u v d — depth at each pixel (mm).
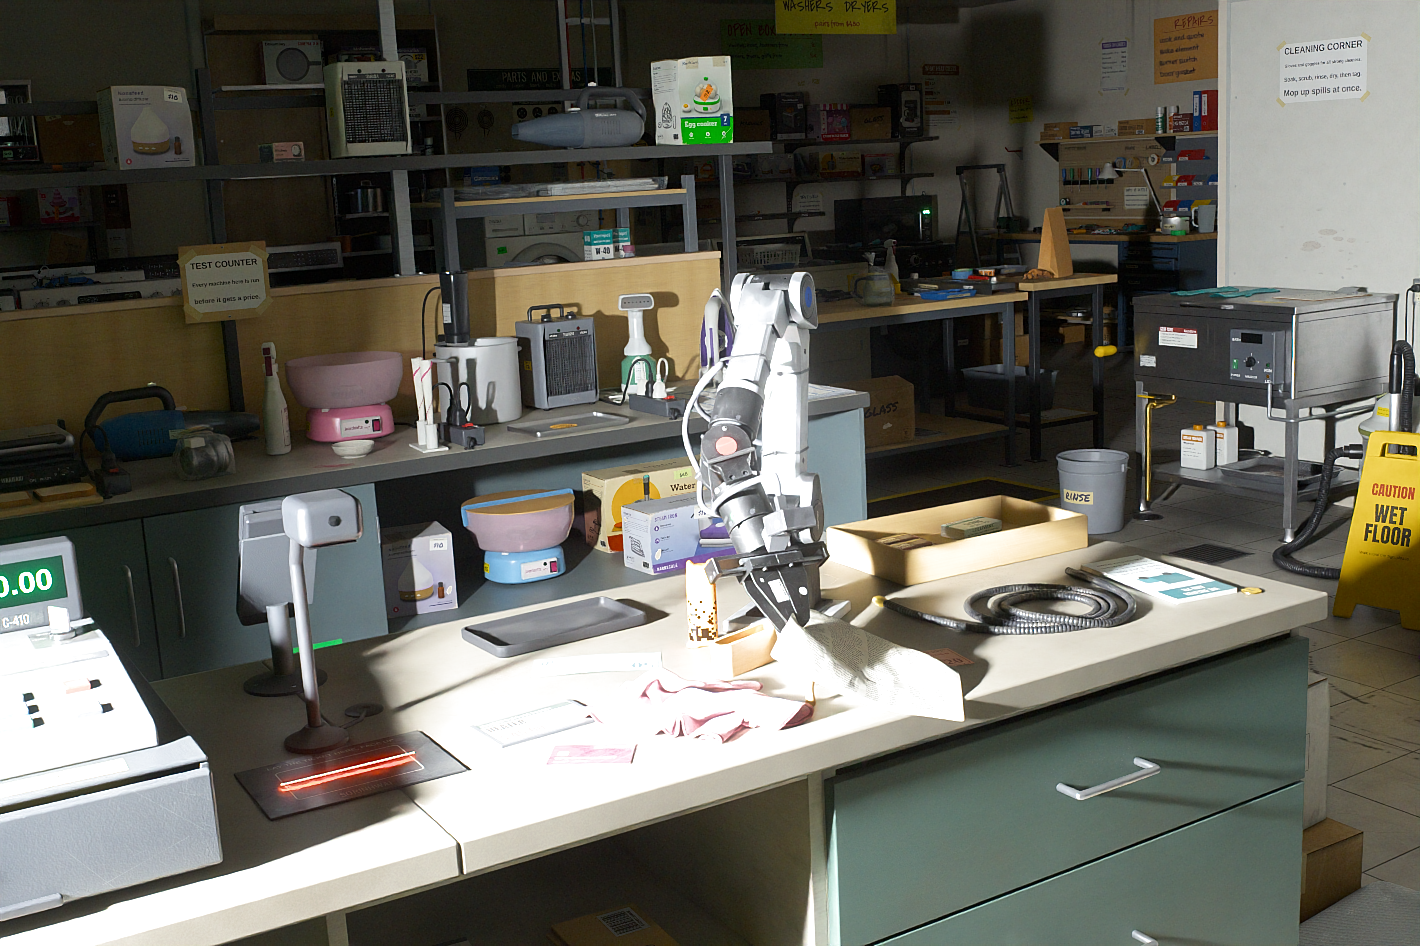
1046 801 1771
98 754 1306
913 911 1685
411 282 4050
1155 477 6354
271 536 1745
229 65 10158
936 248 9690
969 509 2400
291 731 1666
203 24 10048
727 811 1765
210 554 3232
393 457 3469
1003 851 1746
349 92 3721
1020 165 13247
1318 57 6134
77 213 9505
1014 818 1747
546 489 4320
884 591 2098
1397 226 5942
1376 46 5903
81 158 9454
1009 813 1742
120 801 1255
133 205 10062
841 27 9184
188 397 3792
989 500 2417
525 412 4048
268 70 10090
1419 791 3520
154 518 3160
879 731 1607
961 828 1706
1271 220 6452
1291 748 2002
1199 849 1931
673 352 4506
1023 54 13016
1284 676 1973
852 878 1631
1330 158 6158
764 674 1778
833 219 13027
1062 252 7697
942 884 1702
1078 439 8159
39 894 1231
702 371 4383
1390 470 4771
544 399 4034
